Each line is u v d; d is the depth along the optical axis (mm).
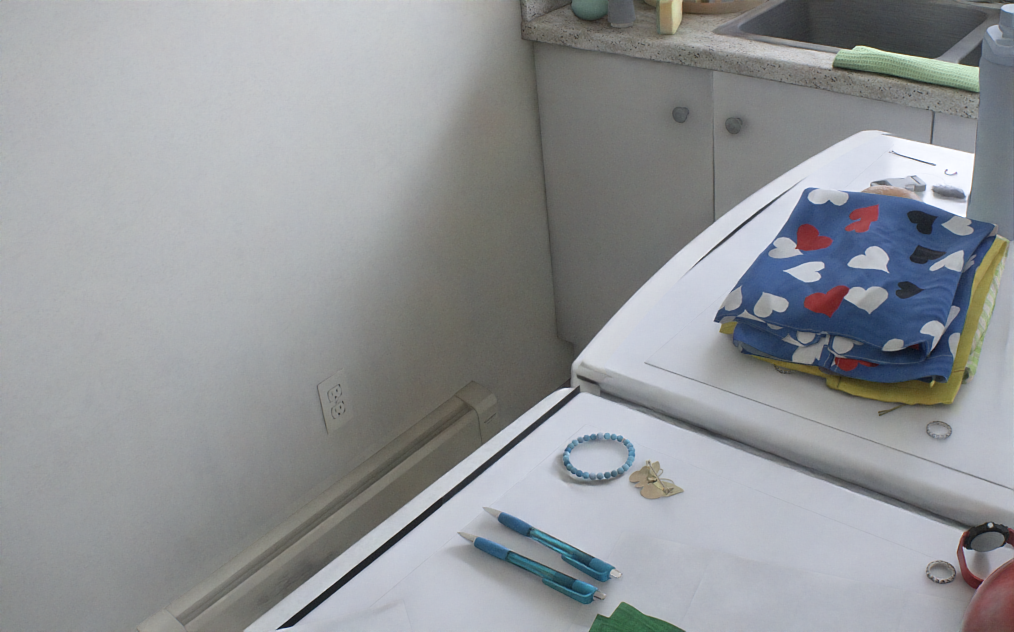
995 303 1064
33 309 1582
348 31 1925
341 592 838
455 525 894
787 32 2294
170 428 1846
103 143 1605
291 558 2066
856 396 980
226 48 1733
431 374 2357
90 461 1731
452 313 2359
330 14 1882
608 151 2322
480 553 862
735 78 2041
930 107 1781
